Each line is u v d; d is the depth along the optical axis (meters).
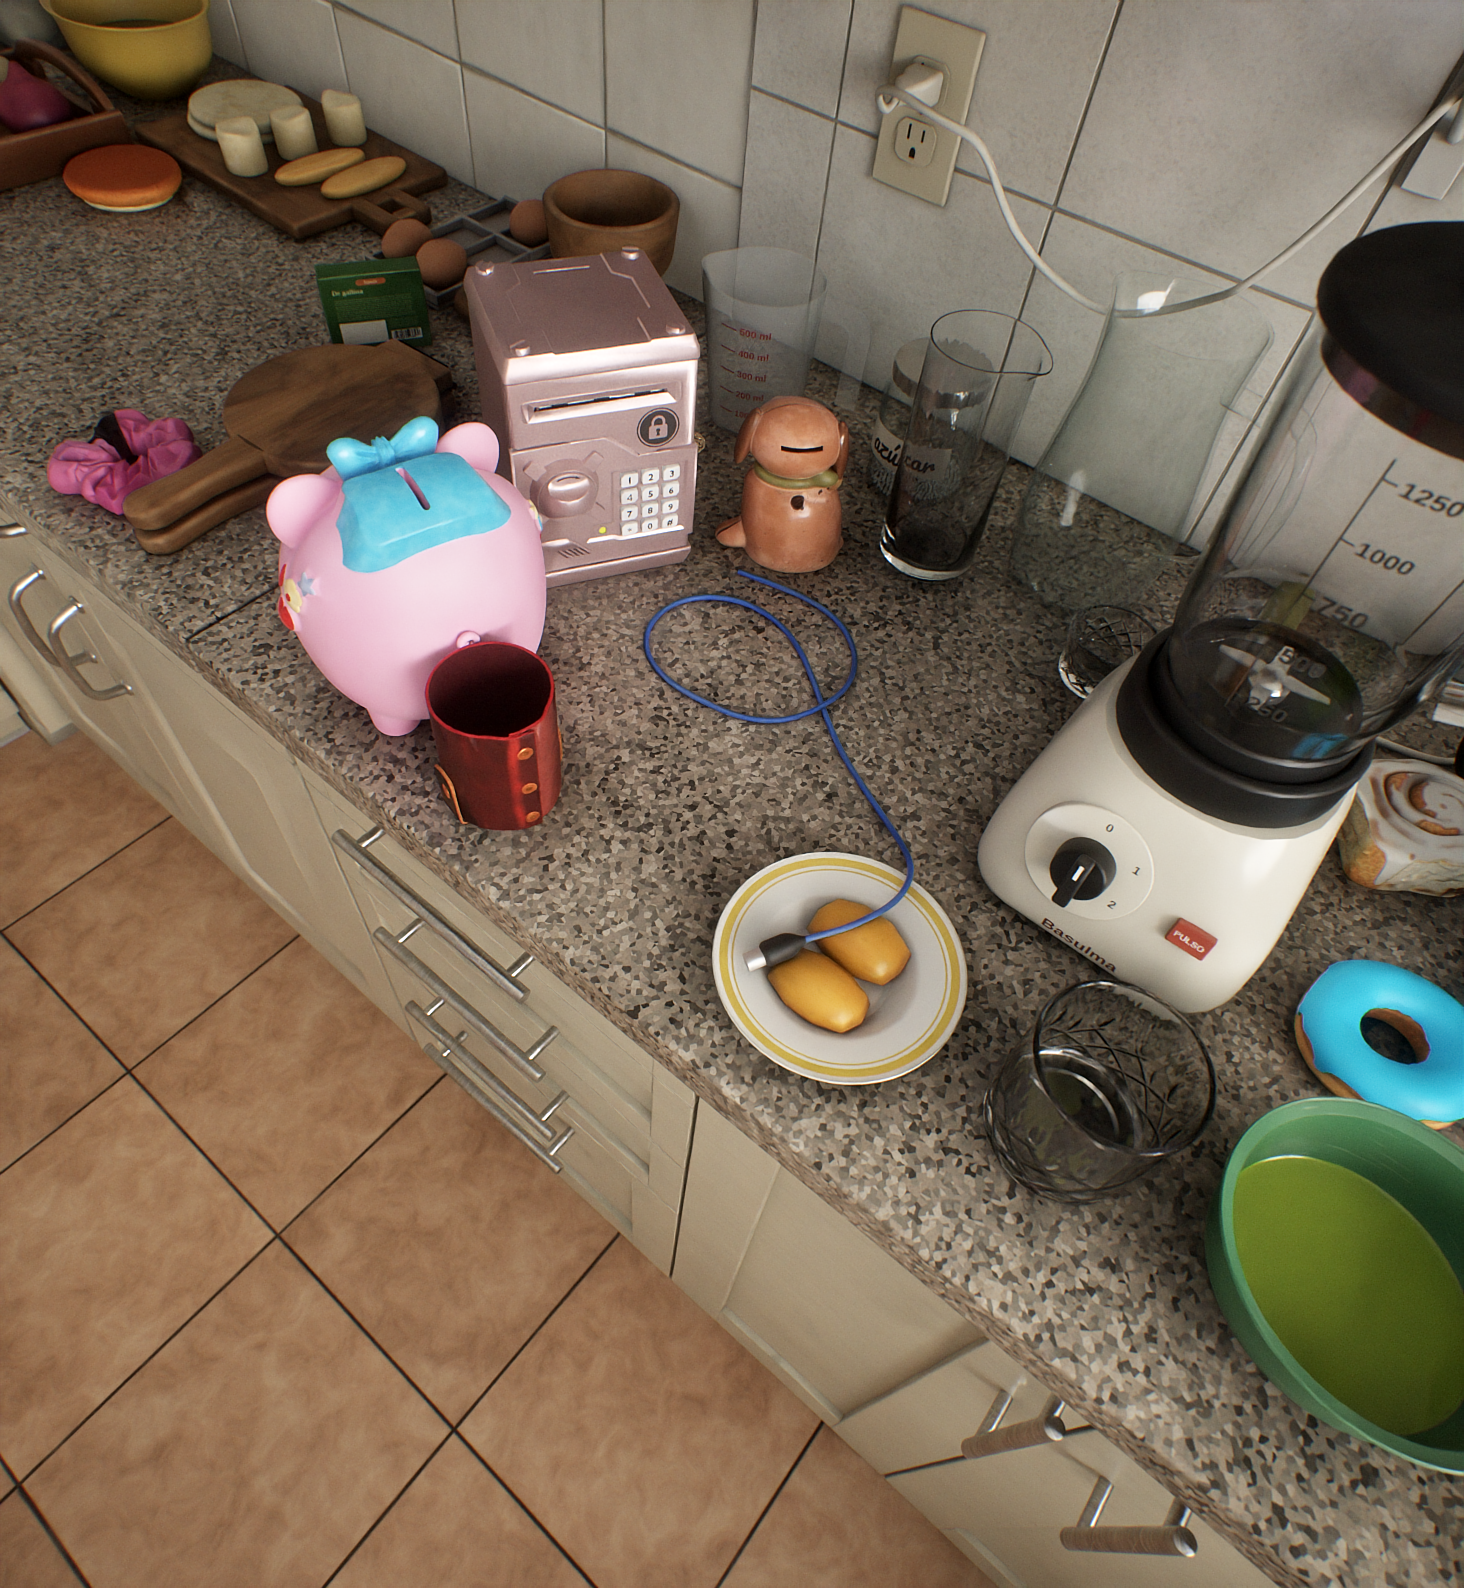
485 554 0.580
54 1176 1.342
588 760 0.674
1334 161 0.635
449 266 0.971
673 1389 1.247
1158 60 0.660
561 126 1.010
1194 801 0.516
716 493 0.847
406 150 1.138
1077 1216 0.524
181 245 1.019
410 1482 1.176
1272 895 0.522
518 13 0.962
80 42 1.130
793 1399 1.250
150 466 0.776
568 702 0.702
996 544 0.834
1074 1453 0.660
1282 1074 0.578
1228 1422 0.474
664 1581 1.139
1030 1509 0.811
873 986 0.586
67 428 0.839
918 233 0.832
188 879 1.612
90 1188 1.336
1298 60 0.618
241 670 0.699
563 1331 1.276
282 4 1.163
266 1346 1.244
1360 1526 0.456
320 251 1.032
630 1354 1.266
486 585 0.588
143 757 1.416
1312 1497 0.460
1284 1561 0.449
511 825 0.627
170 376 0.891
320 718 0.679
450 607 0.581
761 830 0.651
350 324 0.905
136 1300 1.264
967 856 0.650
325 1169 1.369
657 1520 1.170
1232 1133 0.555
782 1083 0.554
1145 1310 0.500
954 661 0.751
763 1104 0.547
